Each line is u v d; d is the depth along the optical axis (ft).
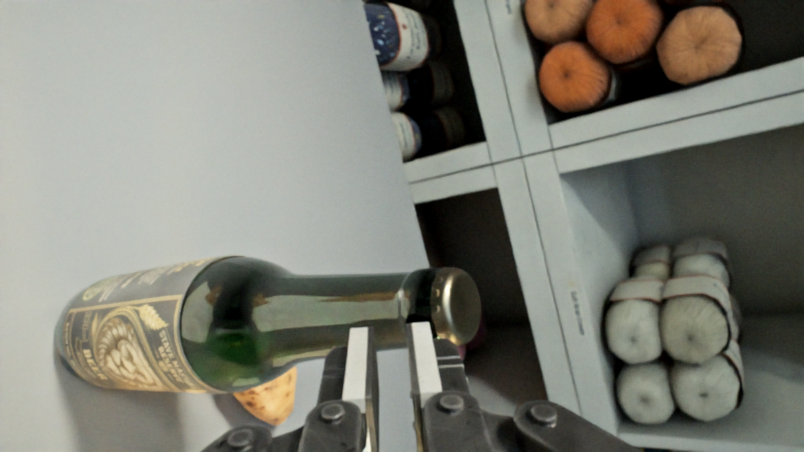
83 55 1.025
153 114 1.126
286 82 1.472
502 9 1.947
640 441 2.054
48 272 0.919
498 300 3.668
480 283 3.713
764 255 2.766
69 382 0.920
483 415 0.383
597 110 2.667
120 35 1.093
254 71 1.380
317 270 1.460
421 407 0.397
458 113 3.038
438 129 2.831
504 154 2.071
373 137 1.773
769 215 2.715
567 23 1.785
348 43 1.738
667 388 2.010
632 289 2.211
